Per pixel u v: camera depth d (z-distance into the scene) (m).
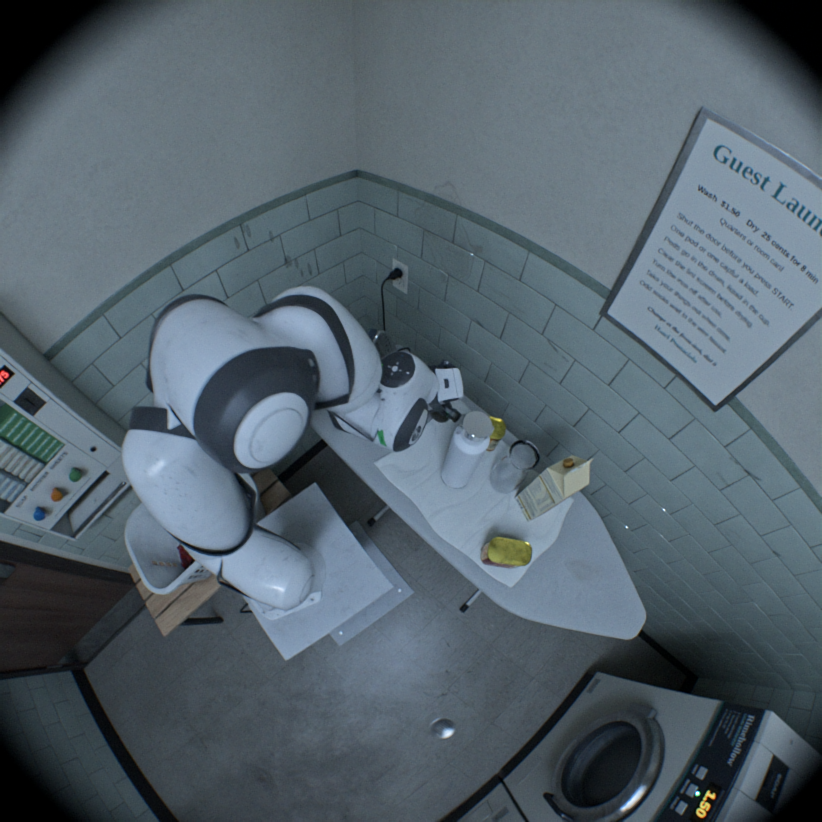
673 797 0.356
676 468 0.674
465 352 1.043
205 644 1.234
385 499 0.818
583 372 0.746
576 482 0.620
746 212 0.267
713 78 0.182
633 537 0.958
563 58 0.291
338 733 1.096
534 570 0.743
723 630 0.790
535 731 1.121
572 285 0.618
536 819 0.582
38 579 0.614
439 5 0.306
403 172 0.705
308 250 0.897
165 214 0.499
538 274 0.662
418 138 0.598
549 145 0.435
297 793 0.889
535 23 0.265
